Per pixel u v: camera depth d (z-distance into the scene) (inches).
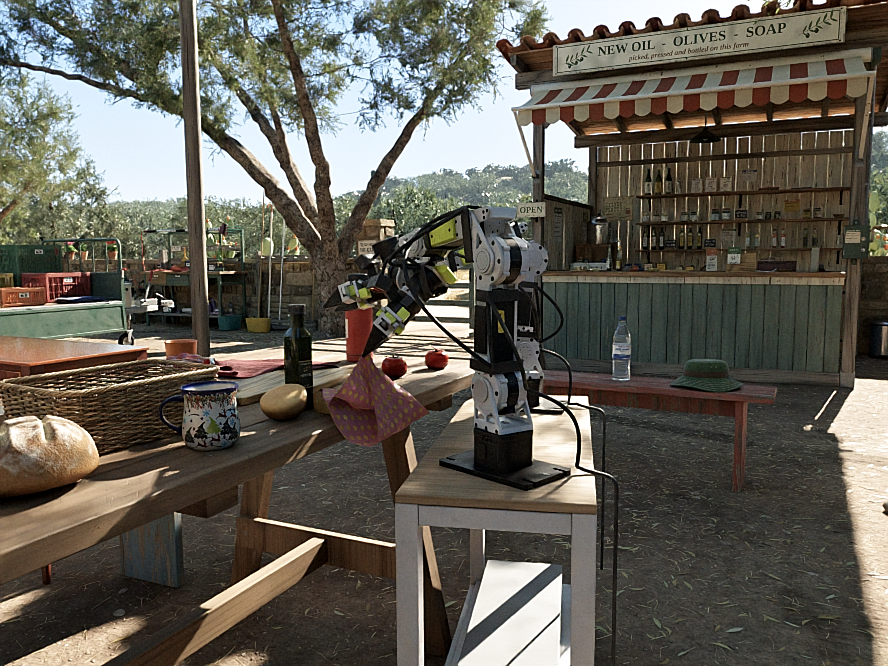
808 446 155.26
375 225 391.90
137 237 1355.09
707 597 87.06
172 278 426.85
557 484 46.74
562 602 73.66
